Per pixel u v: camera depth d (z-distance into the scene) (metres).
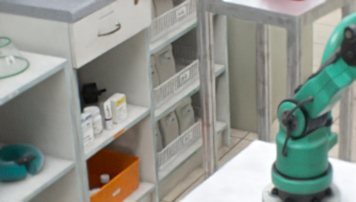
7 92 2.523
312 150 1.523
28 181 2.751
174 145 3.510
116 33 2.937
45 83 2.794
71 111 2.792
